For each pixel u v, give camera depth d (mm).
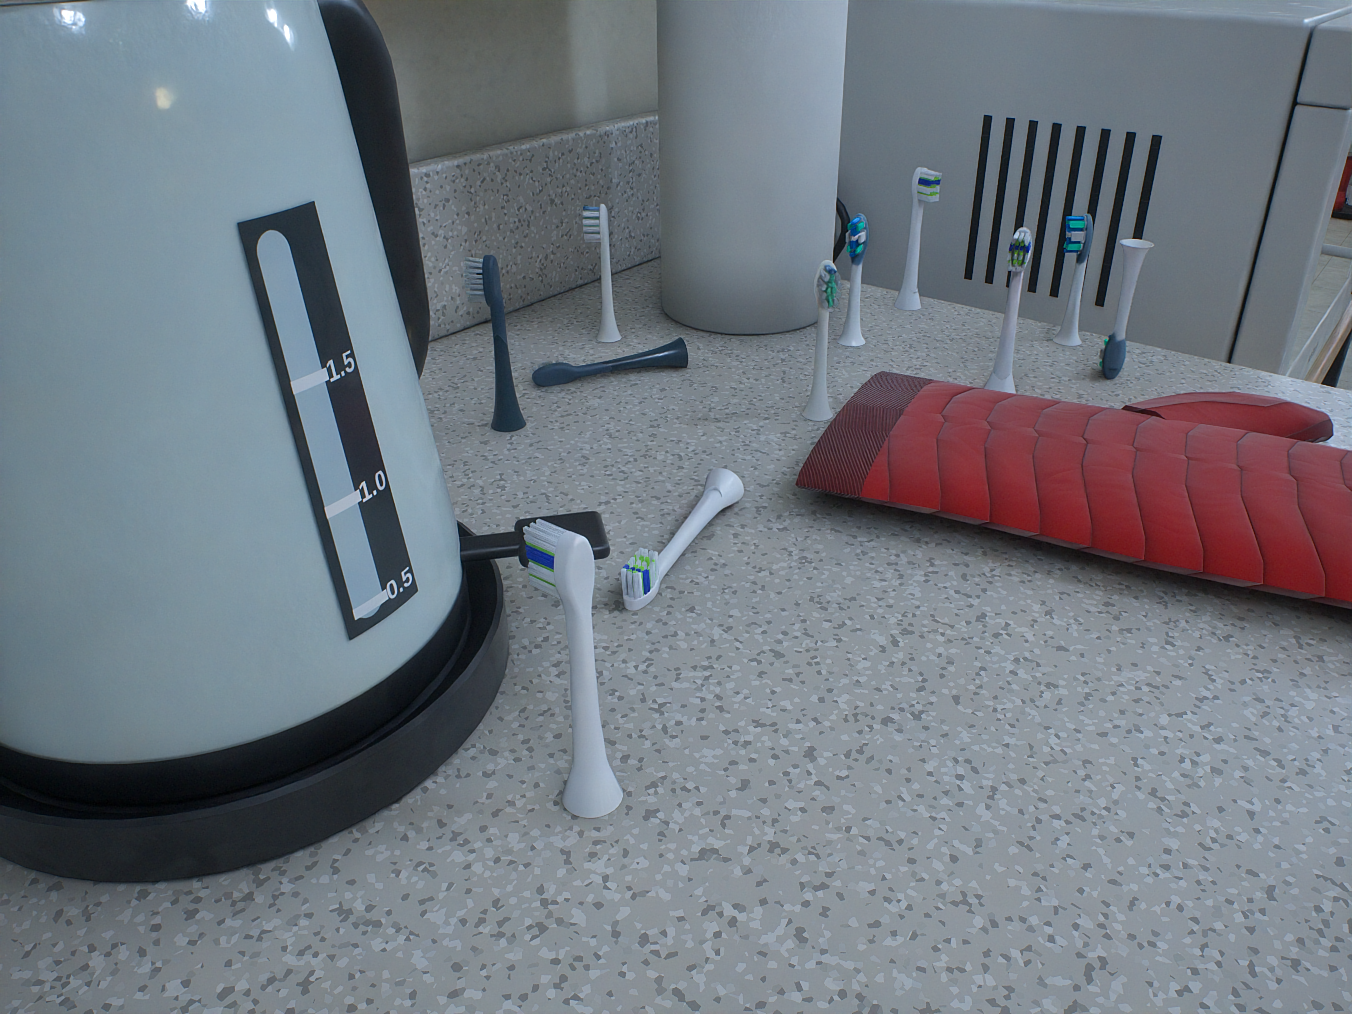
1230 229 629
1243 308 655
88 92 204
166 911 262
